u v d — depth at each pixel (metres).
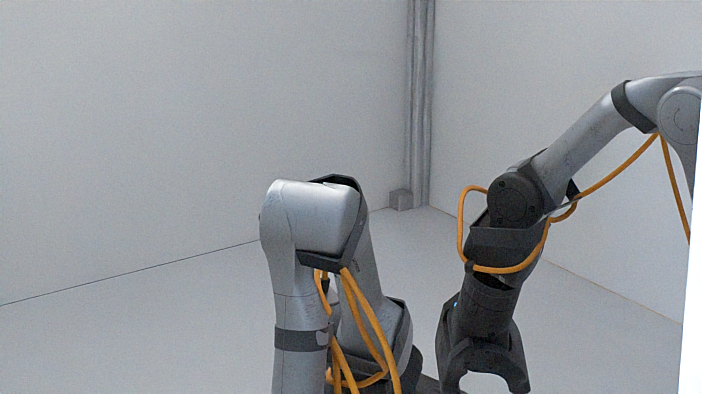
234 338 2.509
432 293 2.658
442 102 2.904
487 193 2.020
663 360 2.464
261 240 1.580
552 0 2.650
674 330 2.553
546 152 1.995
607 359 2.464
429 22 2.874
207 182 2.749
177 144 2.697
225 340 2.503
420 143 2.936
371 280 1.703
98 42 2.570
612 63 2.577
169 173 2.704
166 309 2.594
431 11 2.870
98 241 2.665
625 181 2.603
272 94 2.773
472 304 2.102
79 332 2.521
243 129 2.760
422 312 2.596
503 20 2.746
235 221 2.801
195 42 2.665
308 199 1.567
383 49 2.875
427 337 2.520
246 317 2.572
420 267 2.746
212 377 2.399
